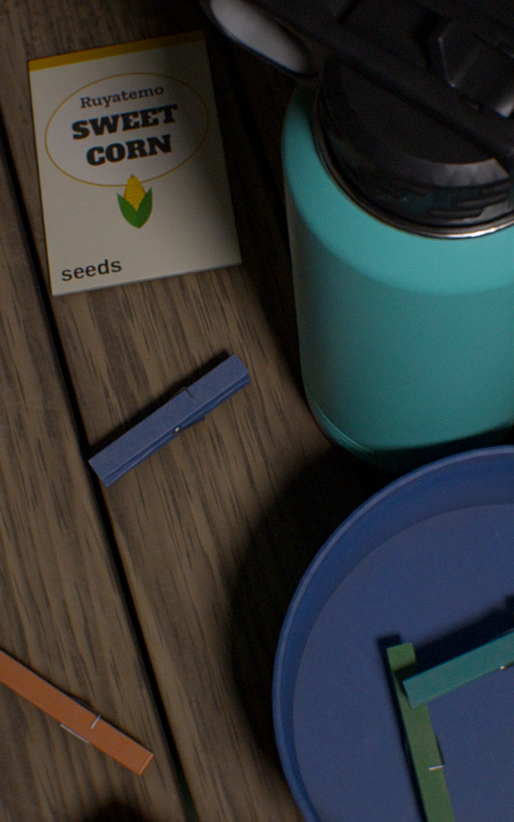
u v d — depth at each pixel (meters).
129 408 0.617
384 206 0.397
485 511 0.588
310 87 0.405
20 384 0.622
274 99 0.655
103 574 0.597
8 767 0.575
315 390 0.562
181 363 0.622
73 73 0.661
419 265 0.403
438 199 0.380
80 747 0.577
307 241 0.428
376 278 0.410
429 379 0.477
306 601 0.526
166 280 0.633
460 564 0.583
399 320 0.432
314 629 0.579
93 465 0.596
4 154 0.671
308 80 0.402
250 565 0.595
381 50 0.375
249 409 0.614
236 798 0.568
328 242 0.412
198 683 0.582
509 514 0.588
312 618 0.562
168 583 0.595
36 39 0.672
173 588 0.594
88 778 0.573
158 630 0.589
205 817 0.566
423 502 0.558
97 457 0.597
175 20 0.671
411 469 0.580
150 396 0.618
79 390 0.621
